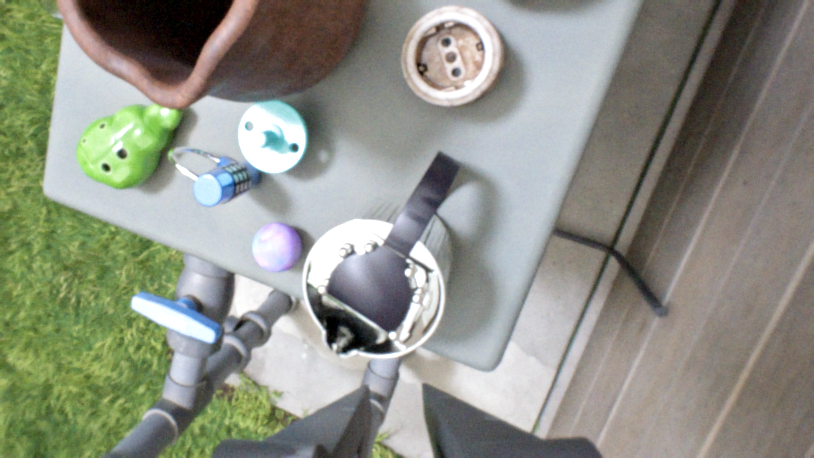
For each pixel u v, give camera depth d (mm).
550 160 359
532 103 356
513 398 1121
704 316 656
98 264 1426
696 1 910
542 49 349
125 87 452
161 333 1387
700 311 669
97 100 463
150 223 468
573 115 350
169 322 710
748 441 505
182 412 799
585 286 1042
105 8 270
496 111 364
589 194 1012
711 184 751
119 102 457
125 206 473
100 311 1440
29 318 1506
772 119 653
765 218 596
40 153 1423
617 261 938
